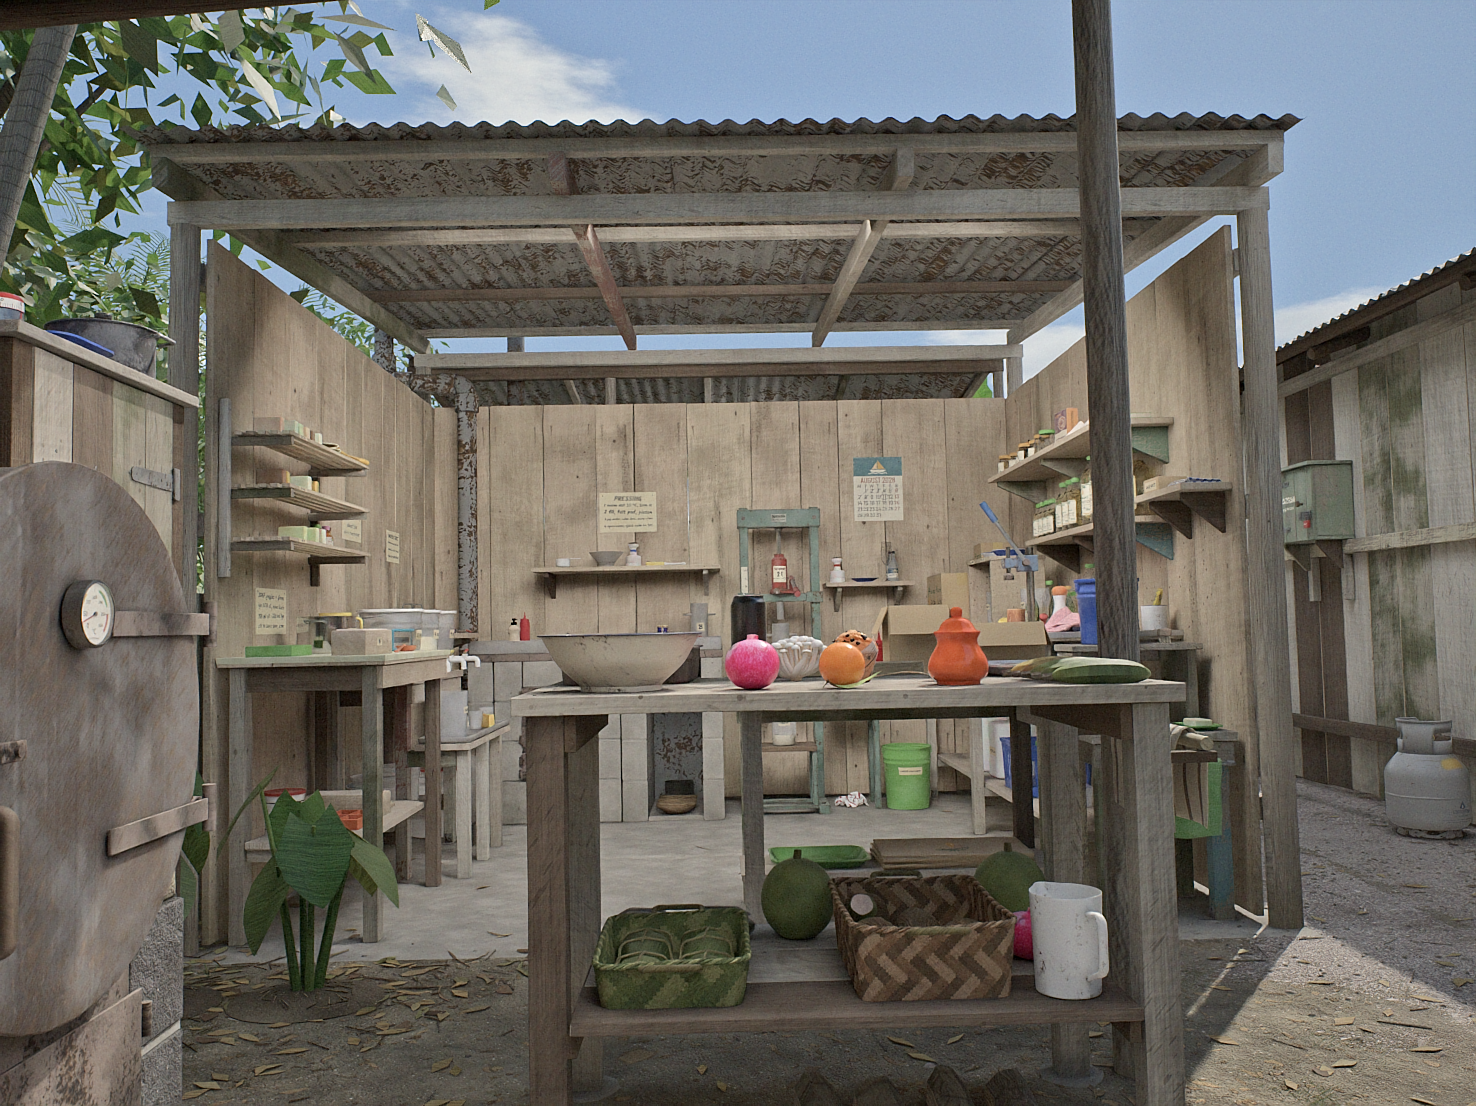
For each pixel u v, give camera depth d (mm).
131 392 2184
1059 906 1939
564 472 6465
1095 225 2506
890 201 3640
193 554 3542
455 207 3613
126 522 1391
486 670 5747
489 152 3491
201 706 4100
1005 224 4529
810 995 1988
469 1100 2351
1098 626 2489
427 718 4373
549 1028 1884
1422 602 5427
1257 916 3659
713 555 6451
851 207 3636
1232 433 3679
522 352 6560
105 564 1349
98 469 2061
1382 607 5757
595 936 2388
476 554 6289
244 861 3585
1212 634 3858
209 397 3614
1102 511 2477
